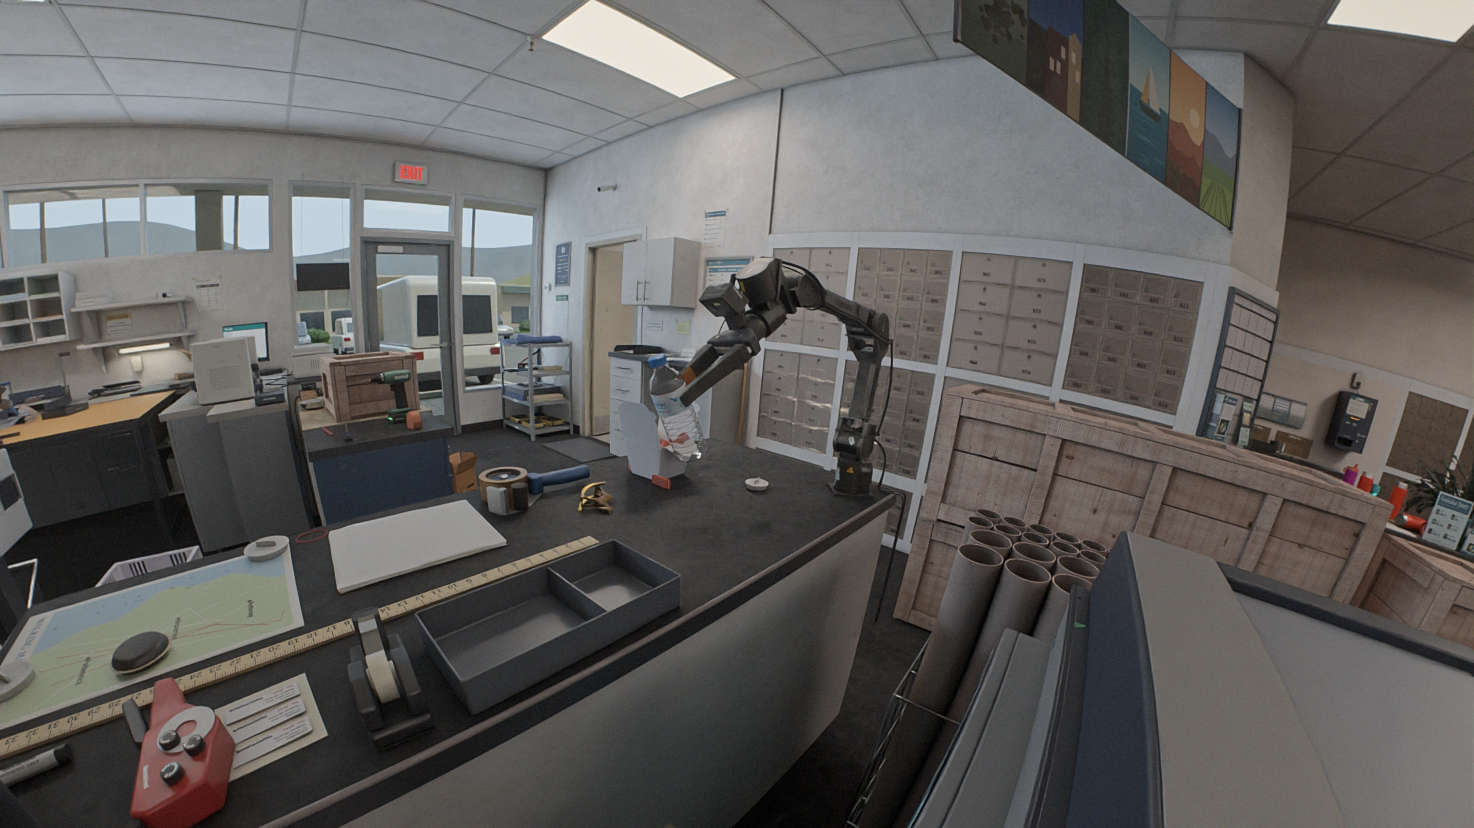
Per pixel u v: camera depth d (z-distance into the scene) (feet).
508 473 3.169
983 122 6.420
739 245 10.274
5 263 3.827
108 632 1.121
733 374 10.787
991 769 1.207
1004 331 7.230
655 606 1.945
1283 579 3.647
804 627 3.202
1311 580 3.427
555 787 1.683
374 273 11.642
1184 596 1.056
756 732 3.127
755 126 9.172
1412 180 3.584
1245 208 4.396
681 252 10.652
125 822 0.591
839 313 2.833
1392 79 2.296
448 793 1.276
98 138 4.616
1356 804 0.402
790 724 3.639
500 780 1.447
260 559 1.882
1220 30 3.358
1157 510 4.468
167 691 0.928
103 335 6.186
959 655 2.429
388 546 2.207
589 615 1.861
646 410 3.352
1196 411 5.479
